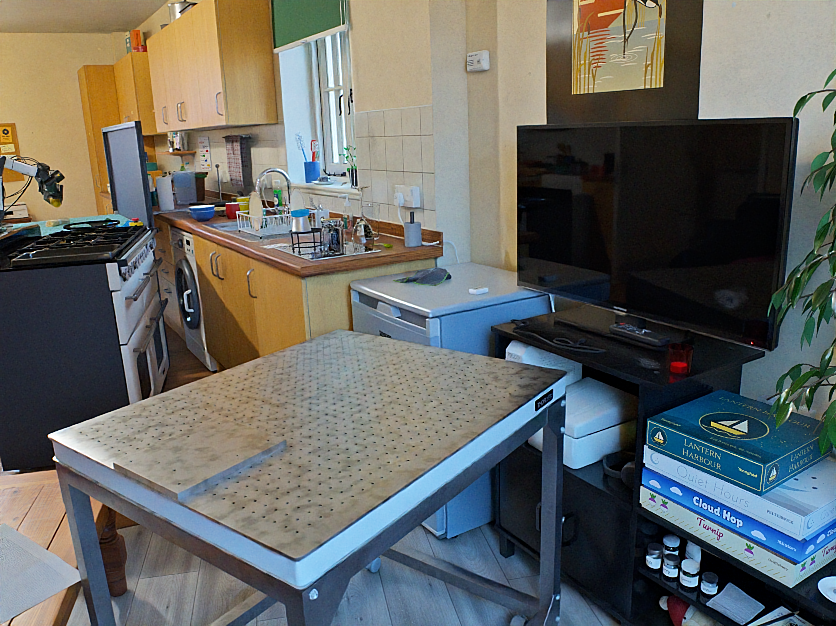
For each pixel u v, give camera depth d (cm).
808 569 135.2
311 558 97.9
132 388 293.1
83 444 134.0
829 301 137.3
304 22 346.1
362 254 264.6
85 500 142.8
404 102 281.8
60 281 275.6
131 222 408.2
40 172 400.8
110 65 674.5
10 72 681.9
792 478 143.5
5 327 274.7
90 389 289.2
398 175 295.8
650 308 184.2
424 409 145.3
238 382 165.8
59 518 176.6
